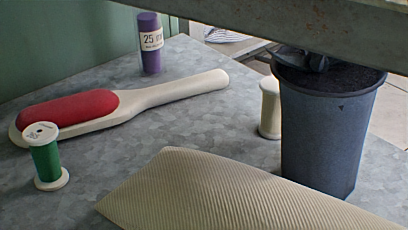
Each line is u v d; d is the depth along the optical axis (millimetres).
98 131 554
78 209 461
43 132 460
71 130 536
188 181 382
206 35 1255
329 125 405
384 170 489
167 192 382
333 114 399
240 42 1236
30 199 473
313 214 342
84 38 641
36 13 588
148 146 531
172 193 380
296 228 336
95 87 625
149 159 514
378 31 108
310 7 114
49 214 457
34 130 463
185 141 535
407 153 508
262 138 535
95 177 495
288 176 457
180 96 591
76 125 538
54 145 467
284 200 354
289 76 405
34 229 443
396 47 107
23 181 493
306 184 445
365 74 413
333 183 441
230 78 631
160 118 569
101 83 632
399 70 109
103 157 519
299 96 399
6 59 587
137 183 401
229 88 613
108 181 490
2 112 589
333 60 418
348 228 332
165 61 670
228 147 525
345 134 412
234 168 388
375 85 389
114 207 404
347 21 110
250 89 610
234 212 355
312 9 114
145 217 388
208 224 360
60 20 611
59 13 606
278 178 379
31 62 609
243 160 508
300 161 435
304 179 443
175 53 686
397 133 1560
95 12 636
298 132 421
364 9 107
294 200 353
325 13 112
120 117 552
